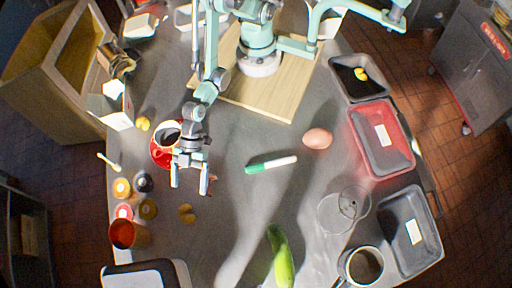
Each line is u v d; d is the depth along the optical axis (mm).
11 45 1301
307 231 591
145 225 608
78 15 1180
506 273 1048
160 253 576
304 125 715
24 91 1025
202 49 863
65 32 1078
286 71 777
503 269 1072
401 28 442
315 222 600
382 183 631
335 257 558
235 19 930
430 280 1176
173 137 663
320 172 654
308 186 640
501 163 1460
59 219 1435
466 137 1588
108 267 450
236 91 751
